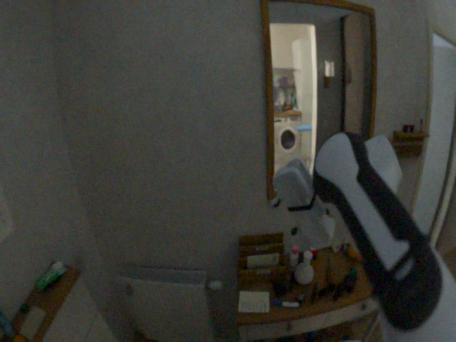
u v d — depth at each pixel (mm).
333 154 238
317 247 451
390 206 137
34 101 692
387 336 99
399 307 90
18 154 599
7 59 472
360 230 158
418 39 610
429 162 1400
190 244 1096
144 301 1125
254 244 1025
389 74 713
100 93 861
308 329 804
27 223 632
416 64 659
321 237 433
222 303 1246
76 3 707
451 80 910
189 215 1035
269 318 765
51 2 689
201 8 724
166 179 979
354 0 634
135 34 768
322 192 244
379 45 679
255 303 832
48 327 474
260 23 728
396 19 612
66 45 780
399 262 104
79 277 739
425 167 1471
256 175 938
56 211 853
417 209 1616
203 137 900
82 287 746
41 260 691
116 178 1003
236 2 707
